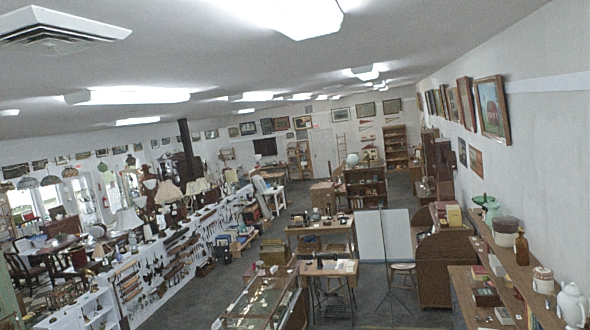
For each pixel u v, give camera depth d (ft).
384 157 45.185
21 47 3.558
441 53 11.676
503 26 7.961
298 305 14.481
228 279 21.308
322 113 46.332
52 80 5.967
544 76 6.606
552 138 6.552
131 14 3.421
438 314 14.787
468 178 15.275
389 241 14.491
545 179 7.076
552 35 6.110
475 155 13.315
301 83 14.761
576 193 5.869
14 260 23.042
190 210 34.557
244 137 50.389
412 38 7.604
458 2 5.039
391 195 34.000
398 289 17.198
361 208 26.889
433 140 19.361
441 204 15.894
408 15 5.355
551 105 6.445
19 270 23.364
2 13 2.918
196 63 6.510
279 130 48.487
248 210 29.778
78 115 13.137
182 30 4.238
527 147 7.875
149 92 9.411
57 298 19.589
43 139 24.481
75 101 7.709
